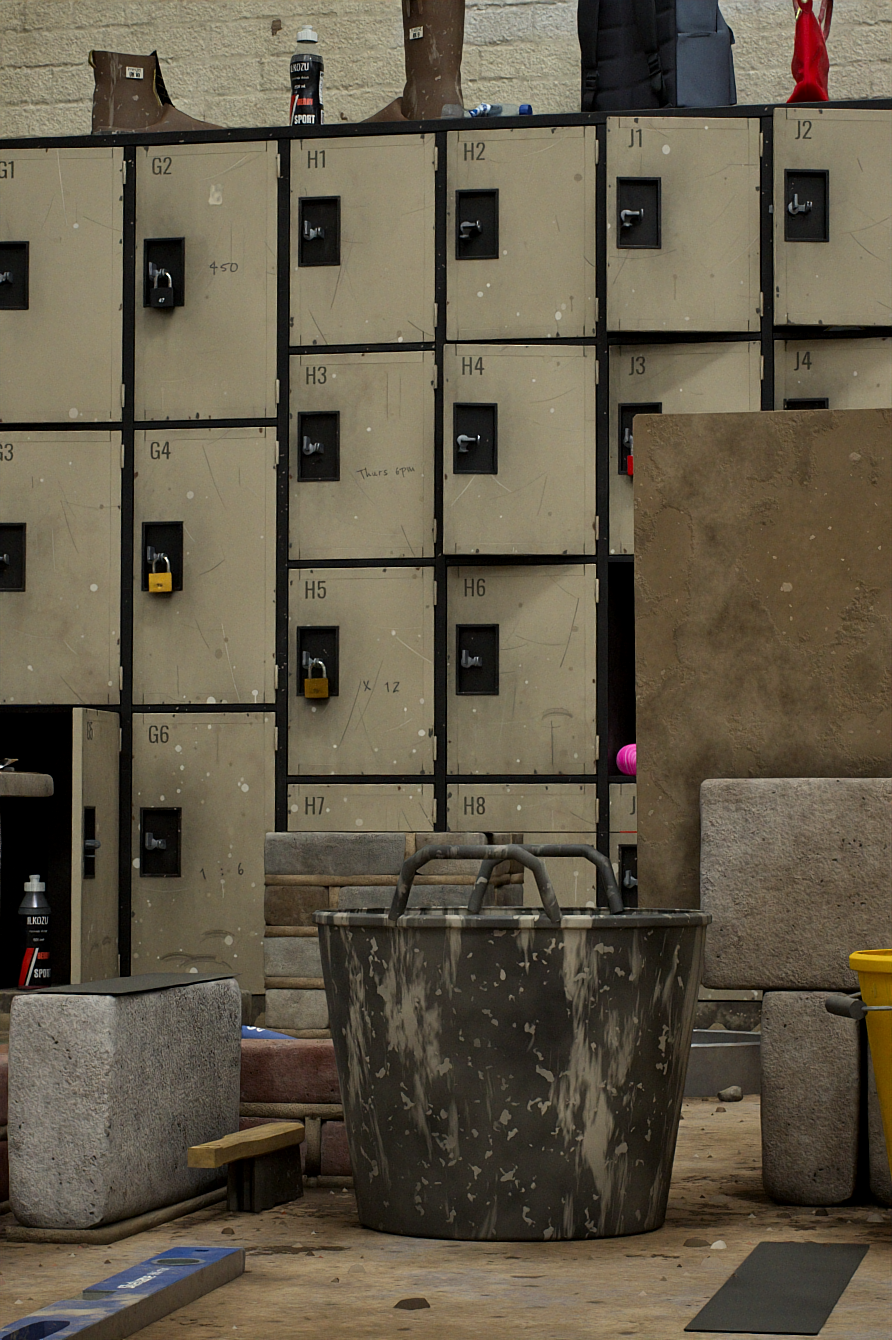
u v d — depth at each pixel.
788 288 5.962
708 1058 4.718
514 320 6.140
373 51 6.677
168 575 6.244
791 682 3.448
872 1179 3.305
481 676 6.140
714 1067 4.722
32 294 6.331
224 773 6.223
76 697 6.277
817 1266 2.850
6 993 6.299
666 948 3.061
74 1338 2.320
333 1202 3.349
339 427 6.207
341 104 6.686
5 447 6.315
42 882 6.413
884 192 5.986
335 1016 3.125
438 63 6.366
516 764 6.103
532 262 6.139
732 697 3.461
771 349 6.038
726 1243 3.019
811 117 5.980
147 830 6.265
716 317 6.042
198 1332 2.474
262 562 6.228
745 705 3.458
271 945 4.851
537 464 6.092
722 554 3.462
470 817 6.118
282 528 6.222
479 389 6.092
